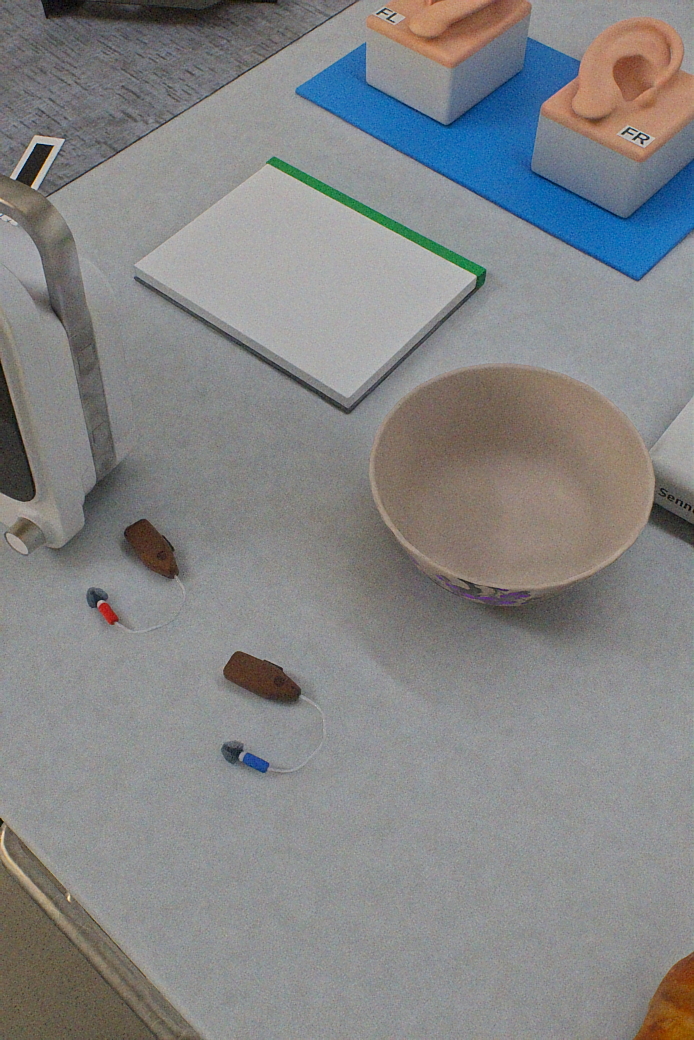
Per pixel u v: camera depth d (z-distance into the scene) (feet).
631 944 1.028
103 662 1.205
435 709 1.167
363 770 1.128
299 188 1.632
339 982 1.011
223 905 1.051
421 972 1.015
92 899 1.057
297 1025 0.990
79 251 1.598
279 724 1.159
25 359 1.029
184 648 1.213
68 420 1.166
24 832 1.096
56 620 1.237
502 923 1.039
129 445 1.305
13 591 1.260
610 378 1.443
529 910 1.046
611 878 1.063
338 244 1.560
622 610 1.236
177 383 1.446
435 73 1.680
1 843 1.482
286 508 1.325
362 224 1.584
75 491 1.214
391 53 1.720
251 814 1.102
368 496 1.334
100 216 1.643
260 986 1.009
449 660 1.201
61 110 1.789
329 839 1.087
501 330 1.497
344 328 1.463
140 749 1.145
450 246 1.597
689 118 1.558
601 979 1.011
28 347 1.025
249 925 1.041
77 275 1.067
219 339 1.493
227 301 1.495
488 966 1.018
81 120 1.773
